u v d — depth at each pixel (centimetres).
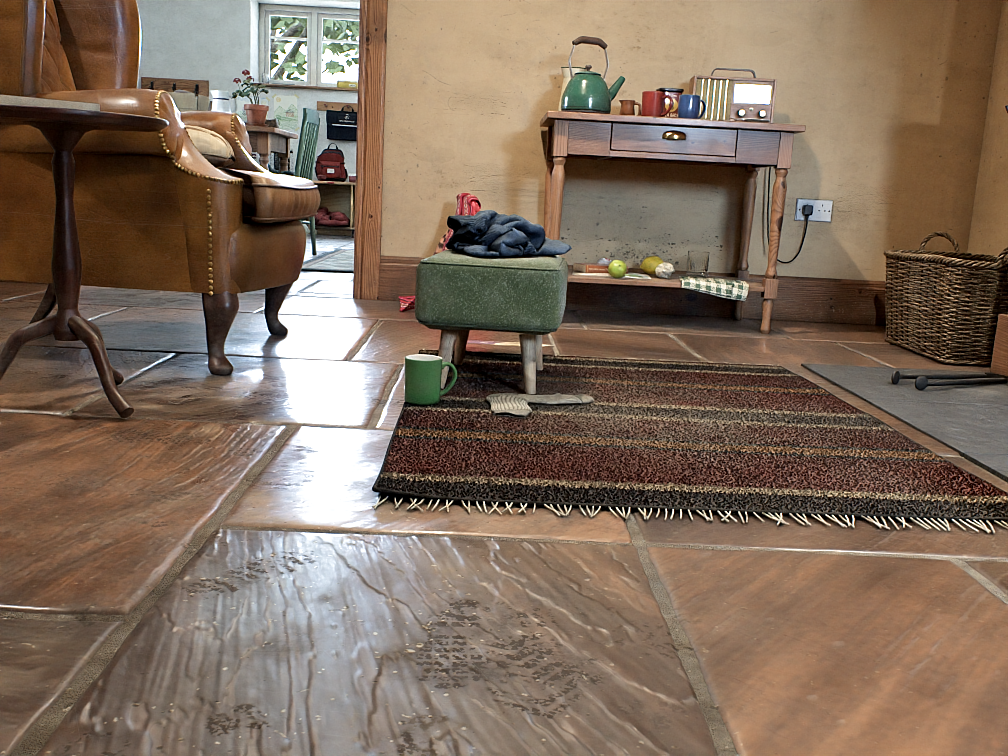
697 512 147.6
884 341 356.4
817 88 390.2
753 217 399.3
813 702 93.3
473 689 92.6
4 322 293.9
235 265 227.7
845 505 153.0
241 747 81.2
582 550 130.1
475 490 151.3
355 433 184.9
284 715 86.5
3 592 107.8
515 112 389.7
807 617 112.8
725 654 102.4
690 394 233.1
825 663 101.6
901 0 384.5
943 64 389.4
